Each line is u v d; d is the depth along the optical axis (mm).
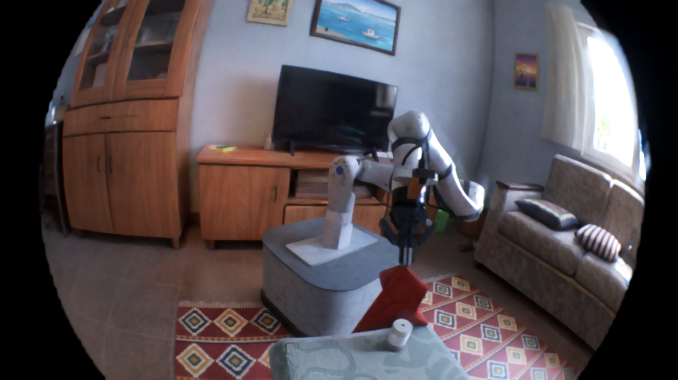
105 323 539
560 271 918
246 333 821
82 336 337
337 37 1511
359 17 1519
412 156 565
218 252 1306
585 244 843
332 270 832
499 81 2039
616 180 881
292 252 891
